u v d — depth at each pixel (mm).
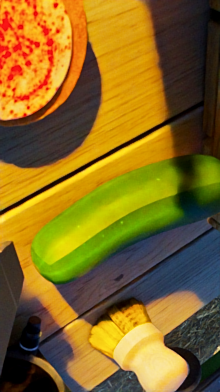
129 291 423
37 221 289
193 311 556
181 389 2350
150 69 267
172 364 399
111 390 2409
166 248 415
